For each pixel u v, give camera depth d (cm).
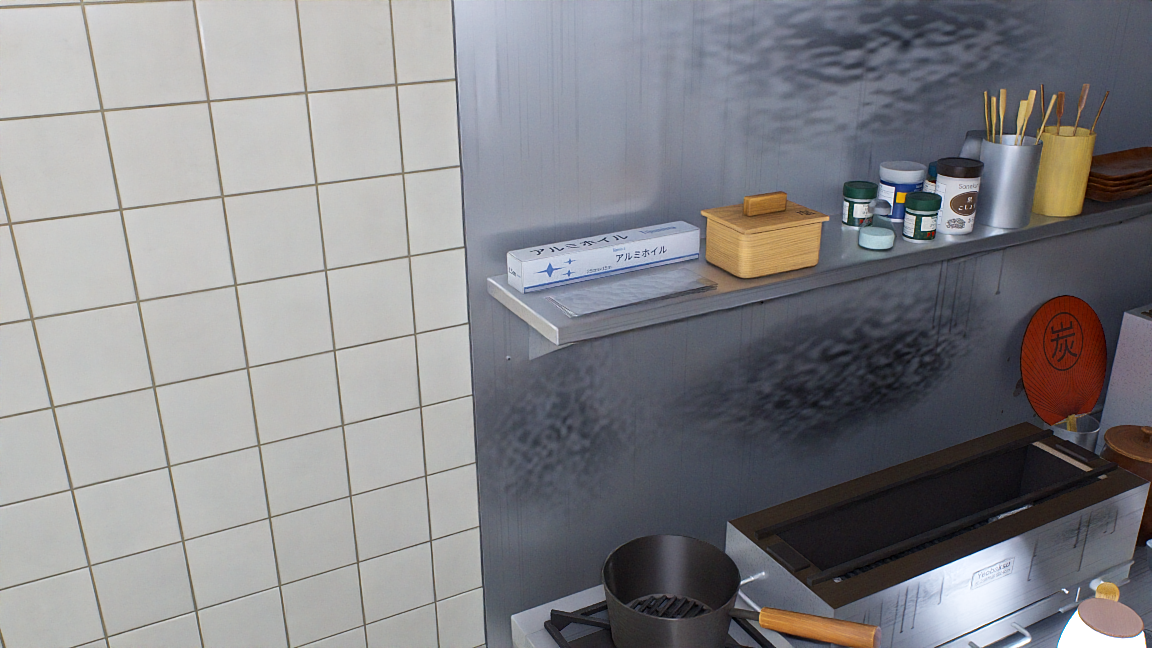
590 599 140.2
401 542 135.0
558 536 147.4
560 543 148.0
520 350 133.3
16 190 99.2
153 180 104.9
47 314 104.3
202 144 106.0
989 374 183.8
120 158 102.7
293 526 126.4
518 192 125.2
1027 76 162.0
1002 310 179.3
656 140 132.4
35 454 108.5
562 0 119.4
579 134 126.6
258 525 124.0
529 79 120.8
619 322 114.9
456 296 126.5
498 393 133.9
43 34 95.8
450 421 132.3
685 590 134.9
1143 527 170.4
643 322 116.5
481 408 133.4
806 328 157.3
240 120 107.0
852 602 129.0
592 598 140.4
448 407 131.4
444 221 122.2
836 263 130.5
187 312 111.1
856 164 150.7
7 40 94.6
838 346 162.2
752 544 141.5
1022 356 181.7
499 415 135.2
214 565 123.0
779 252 125.3
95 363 108.3
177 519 118.8
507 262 123.3
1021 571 146.0
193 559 121.4
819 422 166.1
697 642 120.3
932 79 152.3
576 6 120.5
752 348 153.3
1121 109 176.2
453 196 121.7
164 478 116.3
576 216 130.4
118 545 116.3
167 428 114.5
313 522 127.6
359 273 119.2
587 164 128.6
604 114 127.3
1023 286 179.9
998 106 161.2
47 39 96.1
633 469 150.0
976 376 182.1
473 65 116.9
